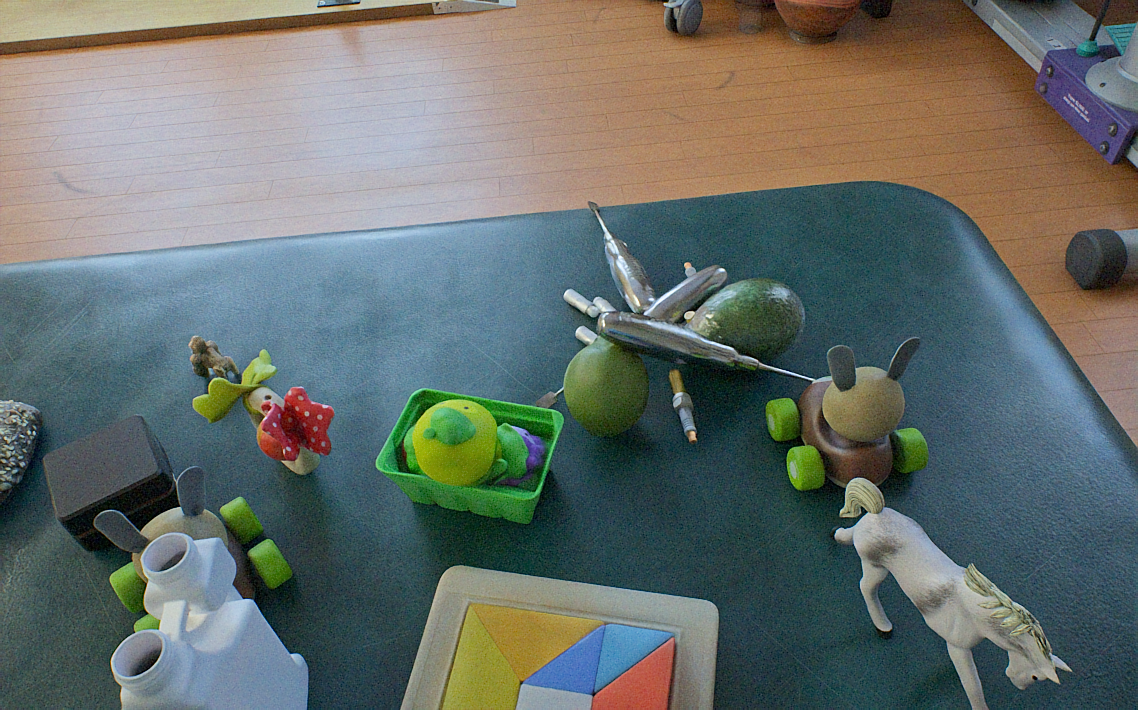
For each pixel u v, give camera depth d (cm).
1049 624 48.8
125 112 209.8
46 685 49.9
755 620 50.1
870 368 52.7
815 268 72.7
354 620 51.7
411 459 54.3
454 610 49.6
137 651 34.8
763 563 52.9
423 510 57.0
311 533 56.4
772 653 48.6
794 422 57.5
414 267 76.6
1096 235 137.7
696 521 55.4
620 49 218.6
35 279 78.3
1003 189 164.0
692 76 205.5
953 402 61.2
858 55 208.2
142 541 46.5
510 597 49.8
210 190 181.2
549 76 210.0
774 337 60.4
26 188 186.3
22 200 182.8
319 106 205.9
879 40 213.4
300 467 57.2
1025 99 188.1
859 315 68.2
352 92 210.2
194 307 74.2
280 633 51.3
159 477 55.8
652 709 43.6
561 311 70.9
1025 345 64.8
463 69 215.7
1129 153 159.7
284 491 59.0
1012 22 195.0
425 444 48.4
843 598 50.7
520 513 54.0
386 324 71.4
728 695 46.9
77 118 209.0
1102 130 163.8
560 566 53.4
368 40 232.1
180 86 218.5
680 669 46.3
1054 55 177.2
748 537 54.4
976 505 54.9
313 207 174.0
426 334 70.2
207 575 37.9
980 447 58.2
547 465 53.1
